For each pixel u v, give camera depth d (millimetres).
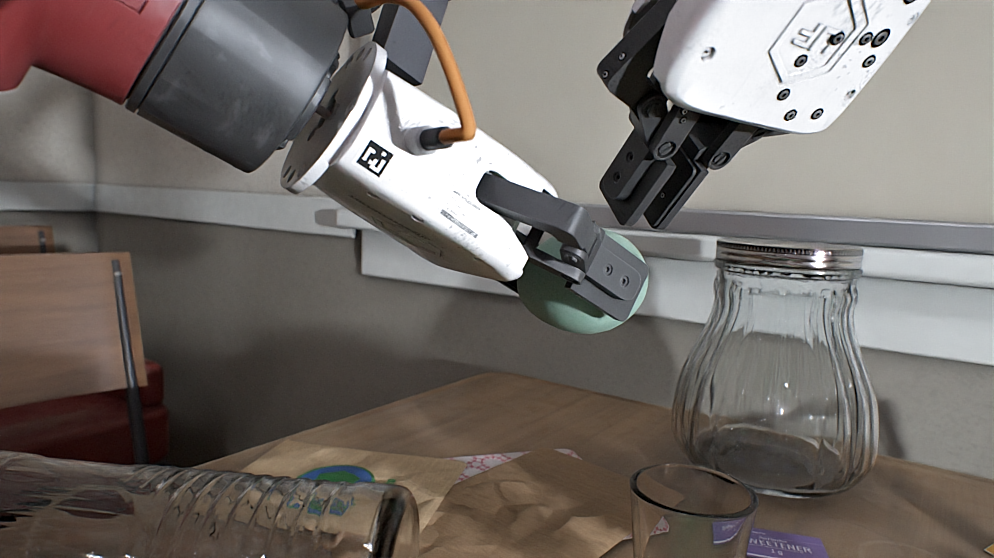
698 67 248
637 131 307
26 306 889
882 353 658
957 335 610
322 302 1120
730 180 691
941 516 488
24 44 212
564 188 802
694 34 240
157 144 1370
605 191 328
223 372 1299
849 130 626
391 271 1006
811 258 484
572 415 678
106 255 963
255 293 1222
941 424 634
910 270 596
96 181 1527
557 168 805
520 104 828
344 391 1106
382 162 263
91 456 1063
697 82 252
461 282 931
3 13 199
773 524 464
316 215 1102
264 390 1229
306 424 1168
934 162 590
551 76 800
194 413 1369
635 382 809
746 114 273
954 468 631
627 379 815
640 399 807
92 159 1521
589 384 845
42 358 895
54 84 1442
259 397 1240
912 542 448
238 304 1255
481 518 448
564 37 786
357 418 643
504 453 565
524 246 307
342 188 287
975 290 600
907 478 555
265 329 1214
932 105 588
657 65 255
